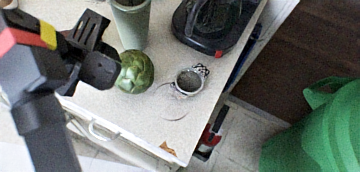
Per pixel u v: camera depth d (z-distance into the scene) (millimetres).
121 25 555
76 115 856
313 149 934
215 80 656
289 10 839
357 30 2009
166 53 675
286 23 1975
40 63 297
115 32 685
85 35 424
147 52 669
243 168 1473
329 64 1851
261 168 1419
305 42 1915
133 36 586
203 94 635
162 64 659
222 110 835
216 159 1476
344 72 1834
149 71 554
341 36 1970
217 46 651
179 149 570
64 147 303
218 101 1588
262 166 1408
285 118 1636
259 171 1445
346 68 1850
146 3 510
